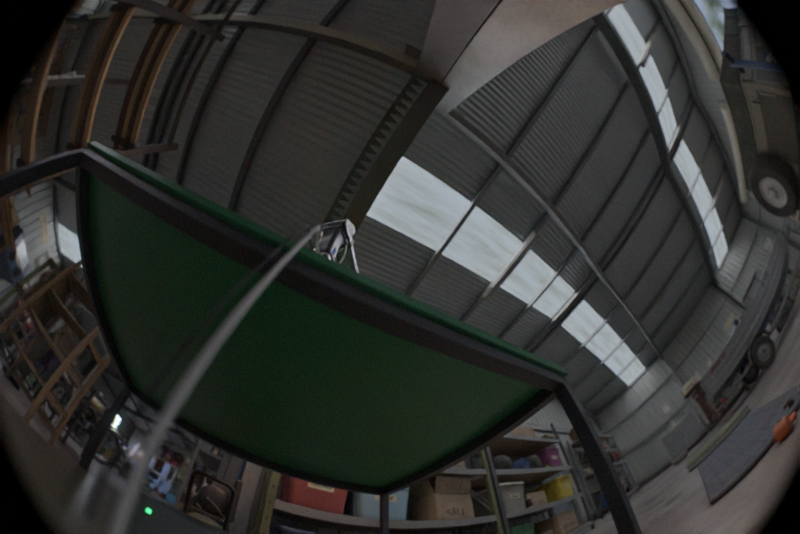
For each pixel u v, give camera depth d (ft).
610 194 10.258
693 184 9.034
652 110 6.397
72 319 2.123
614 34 4.149
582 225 11.119
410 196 8.709
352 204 5.644
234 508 2.093
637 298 13.732
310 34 3.936
